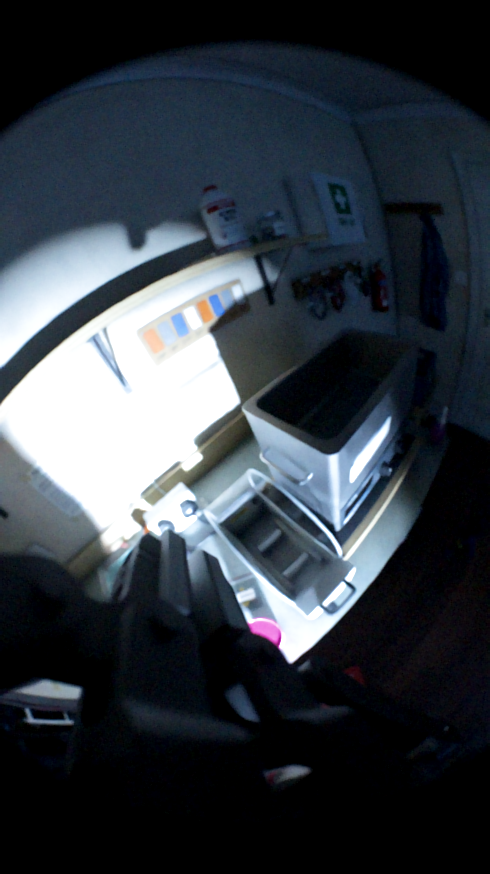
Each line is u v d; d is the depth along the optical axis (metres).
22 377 0.330
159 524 0.554
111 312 0.262
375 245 0.895
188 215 0.399
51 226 0.215
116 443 0.556
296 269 0.680
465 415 1.305
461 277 0.746
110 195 0.257
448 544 0.935
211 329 0.593
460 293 0.828
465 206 0.381
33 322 0.303
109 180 0.227
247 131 0.280
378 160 0.509
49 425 0.415
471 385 1.134
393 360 0.405
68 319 0.358
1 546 0.359
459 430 1.391
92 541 0.586
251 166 0.383
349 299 0.845
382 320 1.218
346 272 0.770
